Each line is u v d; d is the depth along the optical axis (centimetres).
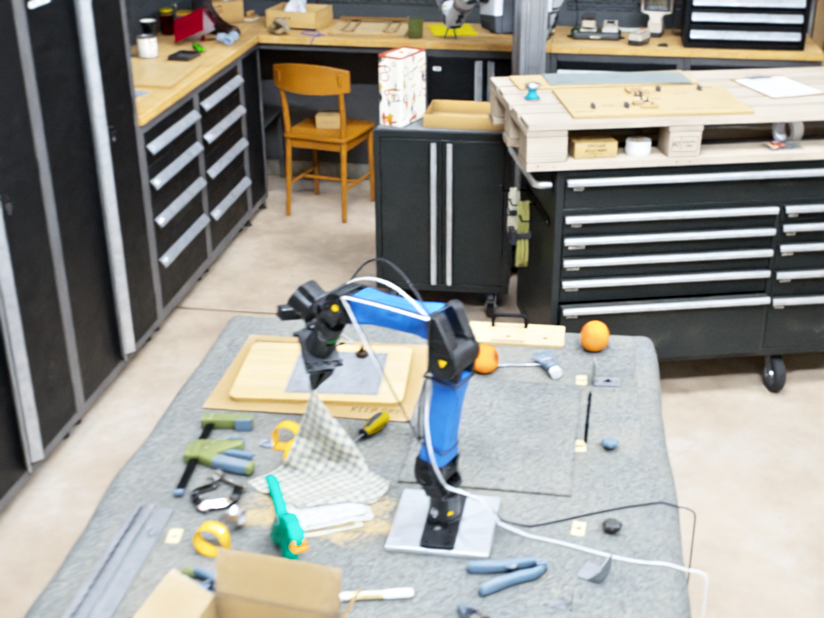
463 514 232.9
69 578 215.7
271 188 673.6
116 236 434.6
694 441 417.7
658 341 429.7
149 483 244.9
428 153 480.7
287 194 626.9
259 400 276.1
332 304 219.9
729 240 419.7
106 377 439.1
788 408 440.5
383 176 486.9
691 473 398.3
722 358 478.4
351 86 666.2
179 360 472.7
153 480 246.0
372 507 237.4
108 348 438.3
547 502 239.6
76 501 379.9
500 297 533.3
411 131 477.3
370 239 599.8
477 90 596.5
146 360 472.4
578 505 238.7
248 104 595.4
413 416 271.6
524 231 436.1
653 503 239.0
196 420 269.1
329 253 581.5
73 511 374.8
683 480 394.2
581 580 216.3
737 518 374.2
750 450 412.4
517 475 247.8
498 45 586.5
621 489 244.2
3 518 371.1
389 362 293.2
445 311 213.6
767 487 390.9
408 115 483.1
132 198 452.5
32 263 374.6
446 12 552.5
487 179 483.0
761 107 409.6
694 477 396.0
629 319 423.8
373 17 626.1
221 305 522.6
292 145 617.7
